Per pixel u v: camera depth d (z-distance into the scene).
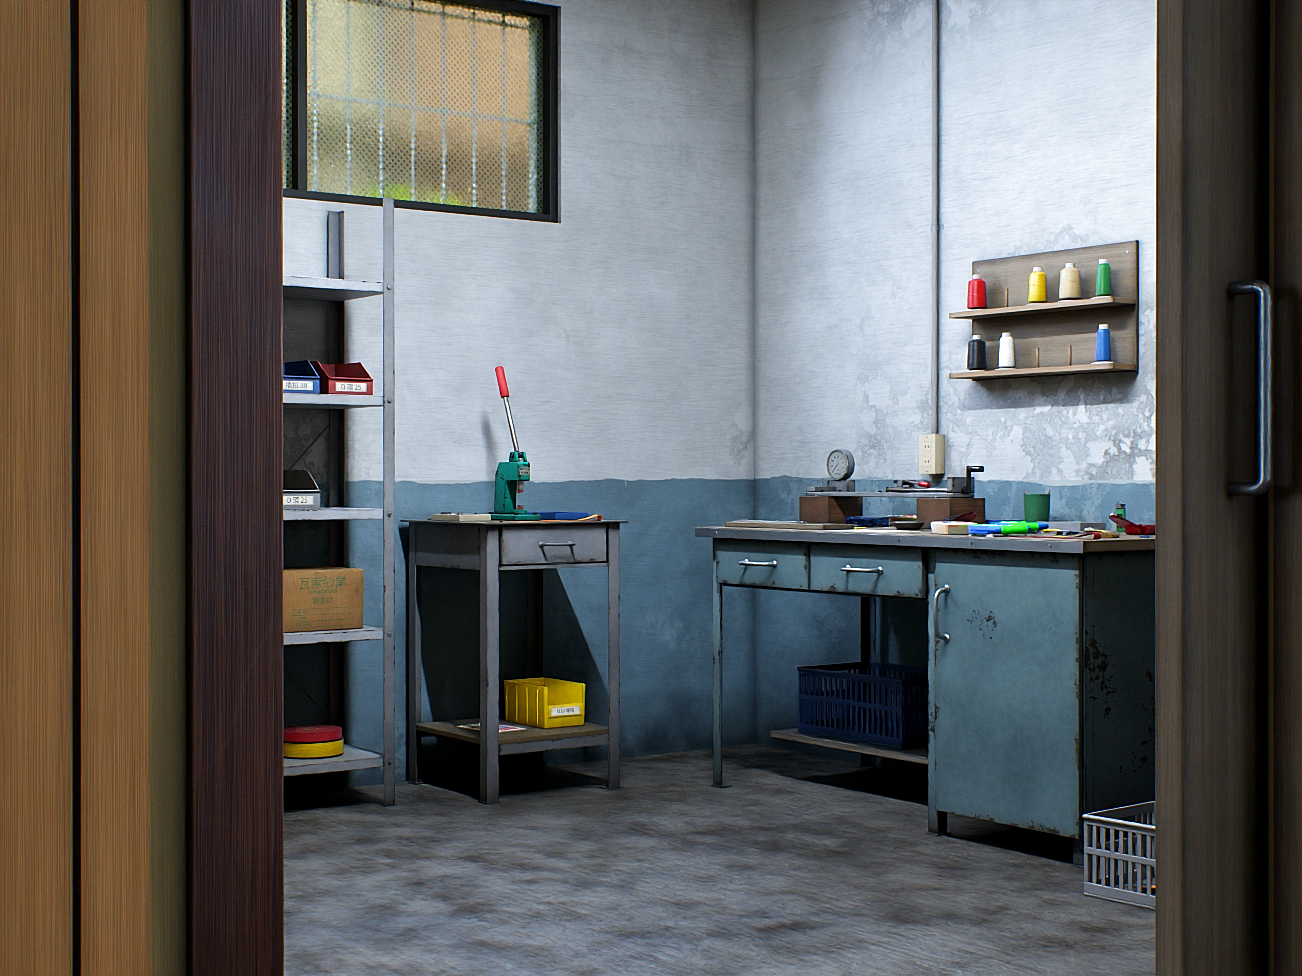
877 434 5.990
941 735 4.796
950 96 5.720
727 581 5.515
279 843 1.135
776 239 6.397
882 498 5.972
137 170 1.090
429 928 3.847
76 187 1.075
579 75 6.070
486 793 5.300
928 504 5.351
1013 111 5.509
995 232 5.569
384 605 5.259
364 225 5.619
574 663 6.069
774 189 6.405
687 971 3.512
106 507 1.080
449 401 5.793
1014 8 5.505
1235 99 1.872
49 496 1.061
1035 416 5.443
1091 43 5.269
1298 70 1.847
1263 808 1.903
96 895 1.078
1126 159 5.169
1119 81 5.188
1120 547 4.461
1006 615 4.611
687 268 6.330
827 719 5.761
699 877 4.333
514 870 4.411
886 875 4.354
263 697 1.129
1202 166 1.842
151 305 1.095
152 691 1.096
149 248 1.094
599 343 6.121
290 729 5.286
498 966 3.549
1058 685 4.475
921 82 5.822
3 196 1.045
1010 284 5.502
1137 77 5.138
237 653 1.119
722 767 5.965
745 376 6.479
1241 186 1.878
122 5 1.084
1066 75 5.344
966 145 5.665
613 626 5.549
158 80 1.097
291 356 5.482
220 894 1.113
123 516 1.086
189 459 1.102
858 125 6.058
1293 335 1.853
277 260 1.133
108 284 1.080
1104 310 5.216
